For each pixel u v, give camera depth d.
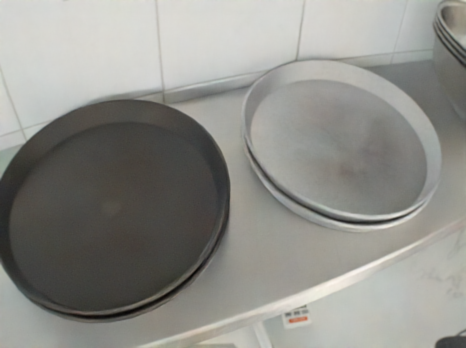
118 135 0.460
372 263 0.380
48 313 0.335
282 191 0.434
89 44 0.424
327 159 0.443
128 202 0.398
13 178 0.398
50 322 0.330
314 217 0.384
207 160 0.433
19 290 0.321
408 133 0.479
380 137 0.471
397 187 0.420
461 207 0.426
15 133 0.466
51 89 0.445
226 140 0.483
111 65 0.456
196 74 0.513
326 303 0.986
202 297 0.355
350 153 0.451
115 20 0.416
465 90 0.453
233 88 0.551
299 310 0.951
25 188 0.406
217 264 0.377
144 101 0.461
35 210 0.388
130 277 0.346
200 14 0.450
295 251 0.388
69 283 0.338
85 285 0.338
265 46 0.517
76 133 0.461
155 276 0.348
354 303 0.984
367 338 0.920
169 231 0.378
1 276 0.355
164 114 0.460
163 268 0.353
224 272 0.372
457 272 1.033
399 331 0.927
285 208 0.421
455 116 0.539
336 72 0.536
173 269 0.353
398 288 1.008
